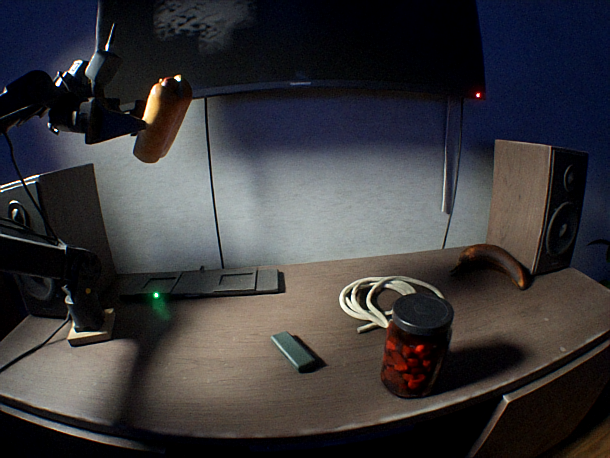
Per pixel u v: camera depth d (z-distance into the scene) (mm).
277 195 694
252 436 253
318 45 502
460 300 466
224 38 481
